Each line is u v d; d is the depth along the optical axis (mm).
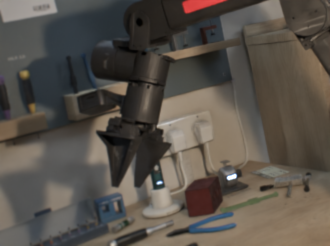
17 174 1246
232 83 1536
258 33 1553
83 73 1309
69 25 1296
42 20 1265
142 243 1112
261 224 1089
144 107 934
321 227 1022
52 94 1271
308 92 1392
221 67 1505
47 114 1264
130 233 1122
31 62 1250
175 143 1368
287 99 1458
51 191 1282
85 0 1317
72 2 1301
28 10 1250
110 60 957
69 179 1304
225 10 886
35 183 1265
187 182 1448
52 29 1275
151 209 1262
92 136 1335
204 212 1195
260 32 1556
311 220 1062
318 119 1385
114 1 1354
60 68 1282
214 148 1508
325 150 1388
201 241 1064
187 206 1200
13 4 1234
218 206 1227
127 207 1355
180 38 1444
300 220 1072
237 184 1338
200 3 897
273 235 1027
